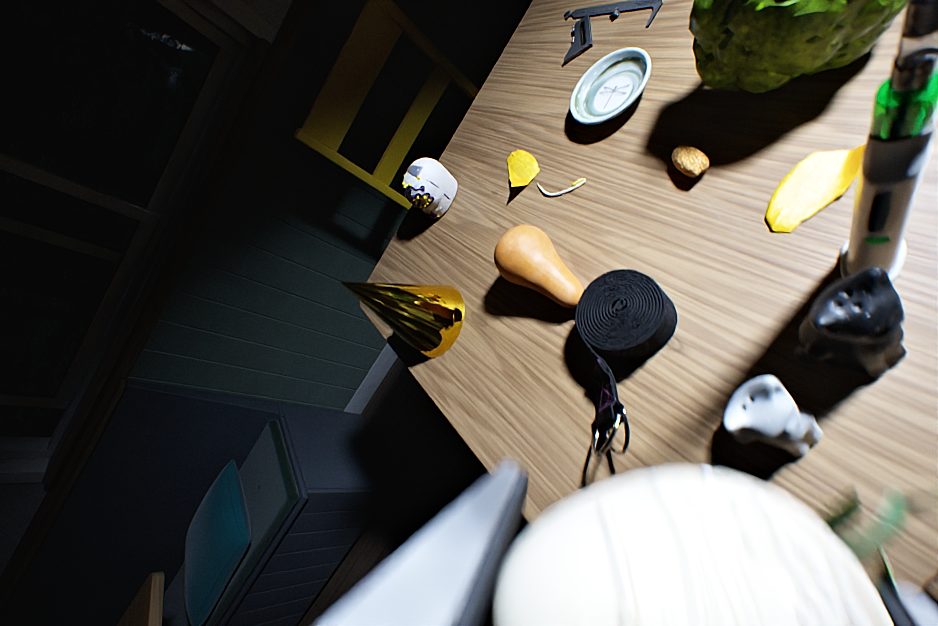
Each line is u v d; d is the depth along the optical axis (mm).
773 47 294
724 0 301
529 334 459
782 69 311
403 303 497
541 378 432
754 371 307
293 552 1416
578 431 387
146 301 1180
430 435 1549
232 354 1403
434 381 540
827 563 52
